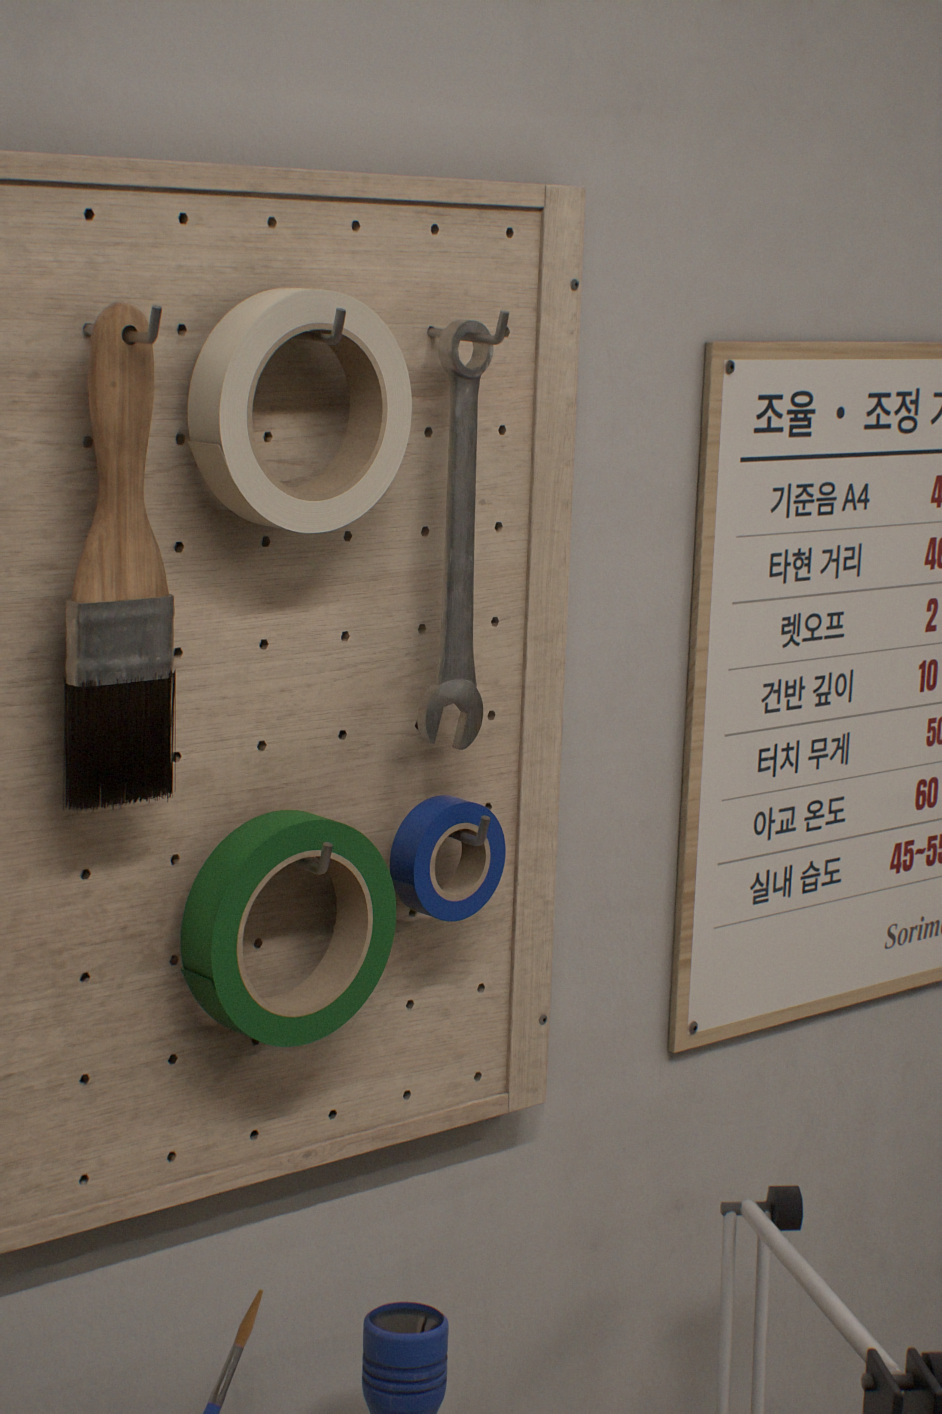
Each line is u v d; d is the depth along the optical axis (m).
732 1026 1.464
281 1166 1.220
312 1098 1.230
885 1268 1.623
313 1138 1.235
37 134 1.058
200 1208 1.221
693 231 1.338
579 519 1.317
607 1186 1.423
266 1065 1.206
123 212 1.070
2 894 1.087
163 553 1.114
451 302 1.203
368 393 1.141
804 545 1.433
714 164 1.340
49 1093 1.122
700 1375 1.511
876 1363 1.101
